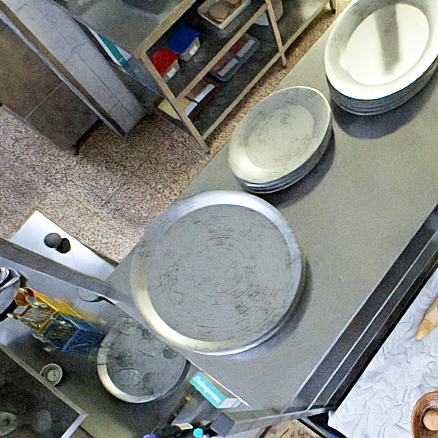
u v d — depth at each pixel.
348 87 0.898
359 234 0.895
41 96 2.332
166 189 2.689
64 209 2.662
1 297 1.622
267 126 0.900
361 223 0.900
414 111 0.961
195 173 2.713
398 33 0.945
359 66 0.925
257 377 0.829
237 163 0.869
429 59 0.912
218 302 0.811
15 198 2.681
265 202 0.839
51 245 1.630
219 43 2.335
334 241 0.892
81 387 1.550
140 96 2.630
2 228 2.635
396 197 0.914
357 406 1.537
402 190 0.917
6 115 2.818
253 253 0.833
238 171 0.863
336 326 0.850
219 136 2.773
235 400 1.447
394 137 0.947
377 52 0.933
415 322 1.606
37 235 1.685
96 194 2.684
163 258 0.832
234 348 0.773
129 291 0.869
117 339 1.583
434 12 0.943
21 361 1.190
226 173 0.929
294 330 0.849
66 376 1.559
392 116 0.959
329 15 2.987
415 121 0.956
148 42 1.918
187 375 1.557
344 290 0.867
